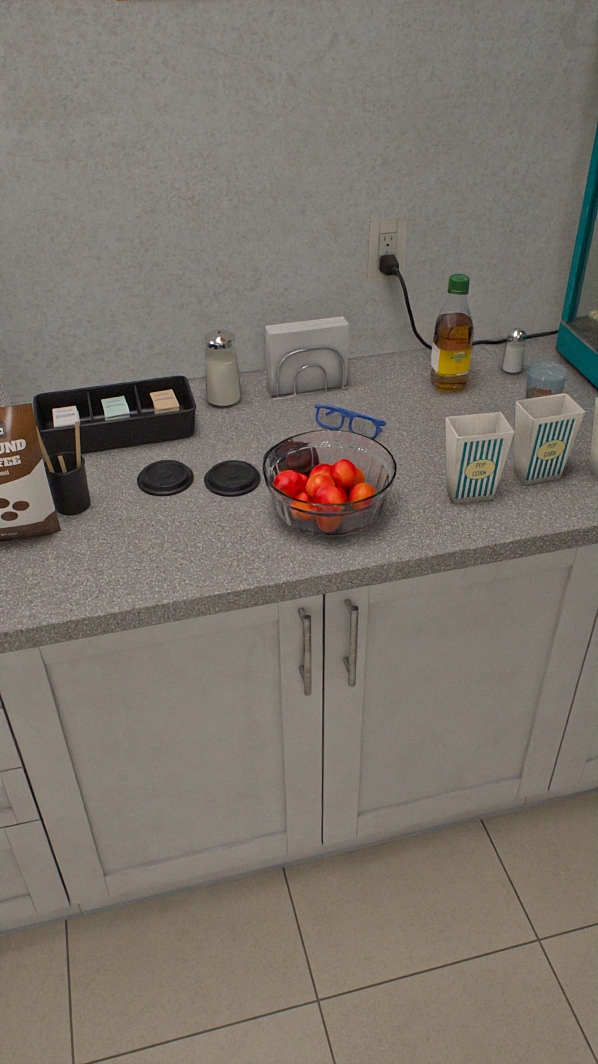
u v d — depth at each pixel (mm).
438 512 1352
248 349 1690
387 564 1263
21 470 1210
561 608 1491
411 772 1686
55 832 1510
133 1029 1628
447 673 1528
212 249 1553
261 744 1518
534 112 1549
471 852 1903
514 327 1812
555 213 1679
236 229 1542
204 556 1276
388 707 1545
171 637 1299
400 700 1541
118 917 1797
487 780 1771
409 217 1609
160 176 1457
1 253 1467
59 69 1326
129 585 1229
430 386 1659
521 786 1803
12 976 1707
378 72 1443
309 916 1794
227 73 1388
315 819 1687
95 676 1319
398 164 1545
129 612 1195
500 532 1312
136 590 1220
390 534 1311
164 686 1370
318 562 1263
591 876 1856
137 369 1657
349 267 1640
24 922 1765
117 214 1476
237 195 1507
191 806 1576
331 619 1361
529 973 1700
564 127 1580
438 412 1584
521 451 1380
